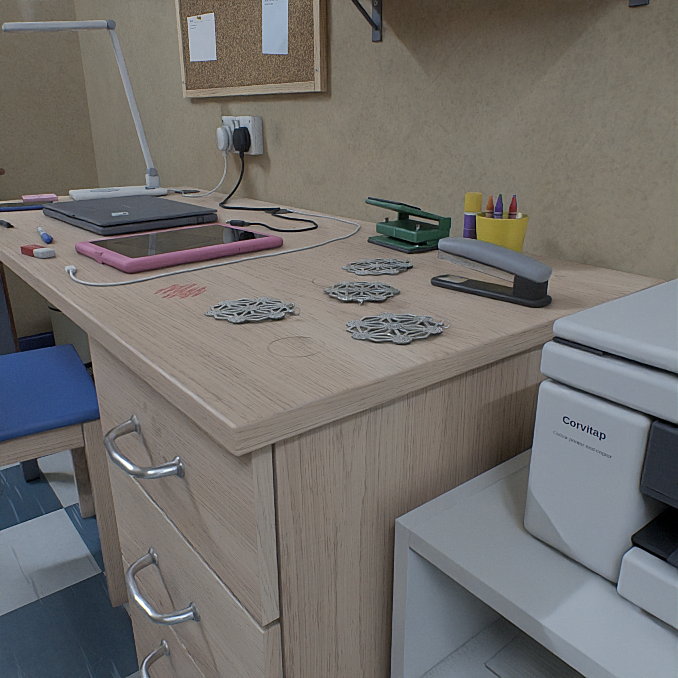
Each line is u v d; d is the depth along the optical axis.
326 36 1.214
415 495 0.590
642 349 0.399
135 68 1.968
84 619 1.239
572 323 0.438
